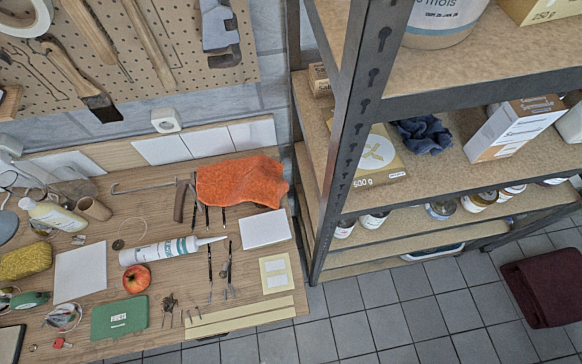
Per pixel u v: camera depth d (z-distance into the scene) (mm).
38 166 904
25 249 850
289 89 823
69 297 824
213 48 584
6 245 903
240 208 943
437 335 1536
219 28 551
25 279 855
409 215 943
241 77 739
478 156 611
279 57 744
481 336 1530
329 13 352
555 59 310
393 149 611
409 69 308
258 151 1041
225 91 809
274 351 1517
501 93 322
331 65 333
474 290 1632
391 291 1638
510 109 511
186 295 827
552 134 670
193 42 629
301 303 812
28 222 863
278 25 665
